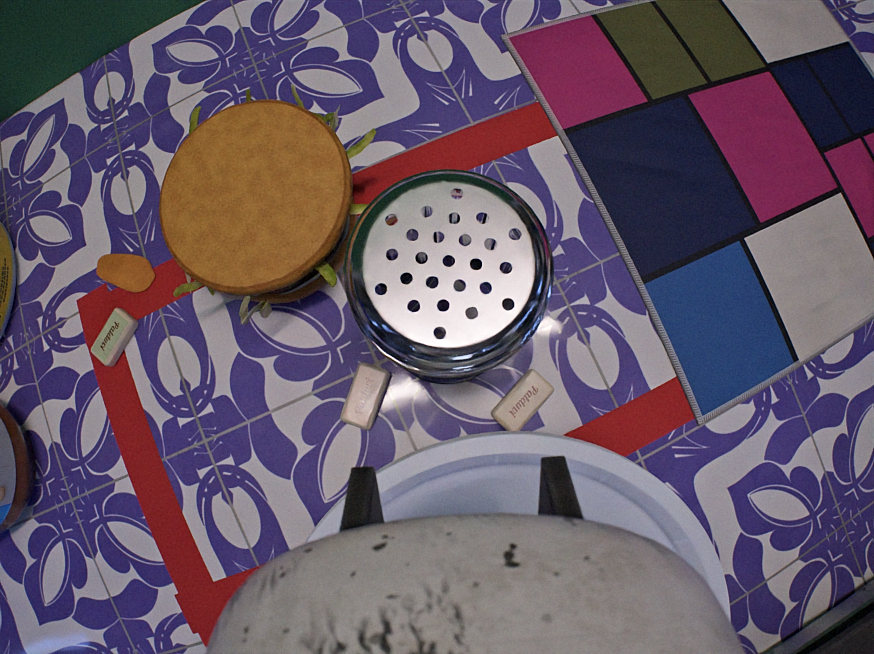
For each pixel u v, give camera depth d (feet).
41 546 0.964
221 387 1.024
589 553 0.186
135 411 1.016
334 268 1.014
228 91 1.141
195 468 0.996
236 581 0.955
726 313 1.026
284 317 1.046
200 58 1.162
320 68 1.145
